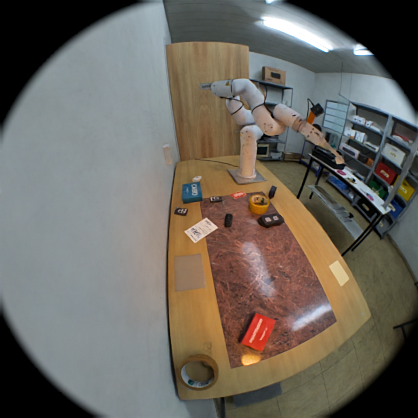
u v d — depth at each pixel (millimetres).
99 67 87
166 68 702
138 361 129
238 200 670
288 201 656
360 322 199
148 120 403
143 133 359
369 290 792
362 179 1520
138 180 322
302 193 2143
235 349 247
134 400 60
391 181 892
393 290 611
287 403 297
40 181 60
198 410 179
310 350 203
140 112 319
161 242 459
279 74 1581
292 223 546
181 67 754
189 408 150
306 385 379
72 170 105
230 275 406
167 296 391
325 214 1738
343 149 1752
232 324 299
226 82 403
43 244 62
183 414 110
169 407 100
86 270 115
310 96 2117
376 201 728
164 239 503
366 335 467
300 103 2308
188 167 997
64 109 66
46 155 62
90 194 142
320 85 1684
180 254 471
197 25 603
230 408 355
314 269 385
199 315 323
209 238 514
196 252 475
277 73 1569
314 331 240
